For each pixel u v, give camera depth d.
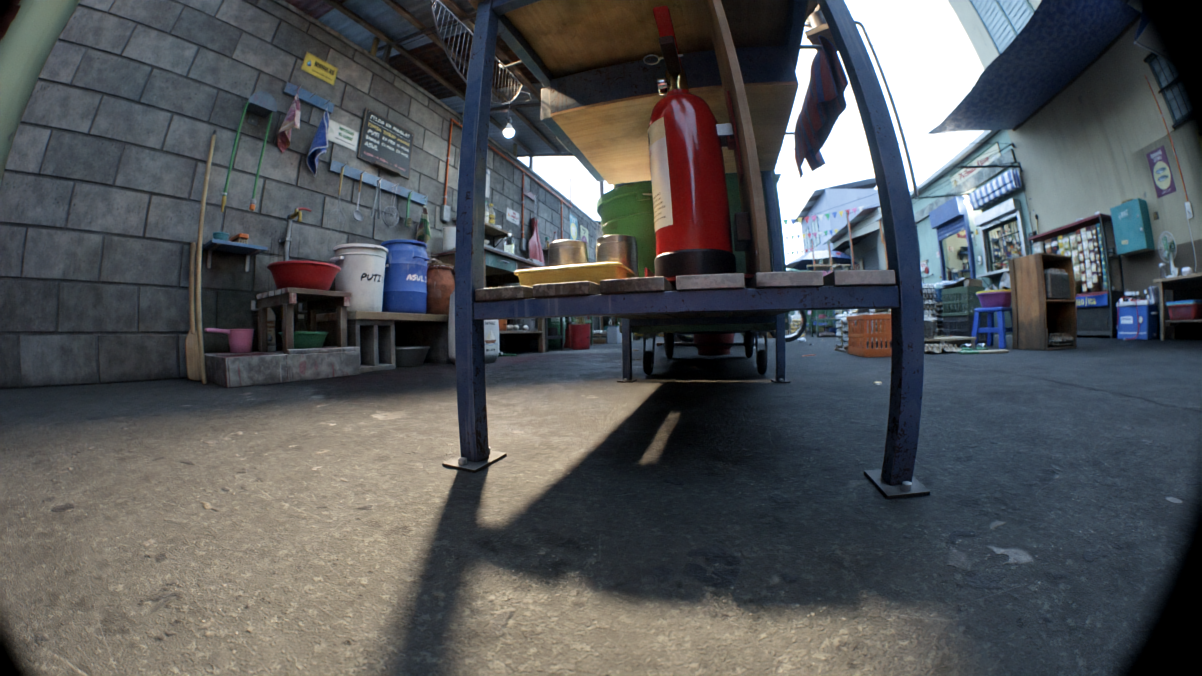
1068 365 0.639
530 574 0.244
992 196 3.042
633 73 0.660
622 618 0.192
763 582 0.209
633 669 0.147
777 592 0.195
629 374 1.334
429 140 2.625
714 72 0.601
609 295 0.422
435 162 2.711
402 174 2.372
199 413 0.599
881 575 0.177
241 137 1.262
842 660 0.118
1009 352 1.293
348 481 0.392
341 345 1.519
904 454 0.296
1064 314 1.132
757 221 0.387
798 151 0.858
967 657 0.074
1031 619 0.063
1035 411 0.371
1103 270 1.142
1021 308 1.366
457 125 2.933
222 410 0.661
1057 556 0.087
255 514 0.266
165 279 0.994
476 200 0.495
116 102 0.586
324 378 1.383
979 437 0.359
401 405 0.894
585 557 0.268
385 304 1.994
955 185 4.093
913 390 0.295
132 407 0.523
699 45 0.622
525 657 0.158
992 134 2.748
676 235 0.464
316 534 0.261
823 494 0.328
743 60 0.578
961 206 3.954
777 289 0.356
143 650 0.061
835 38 0.326
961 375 0.873
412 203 2.506
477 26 0.500
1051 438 0.252
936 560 0.166
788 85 0.552
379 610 0.183
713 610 0.190
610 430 0.672
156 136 0.834
